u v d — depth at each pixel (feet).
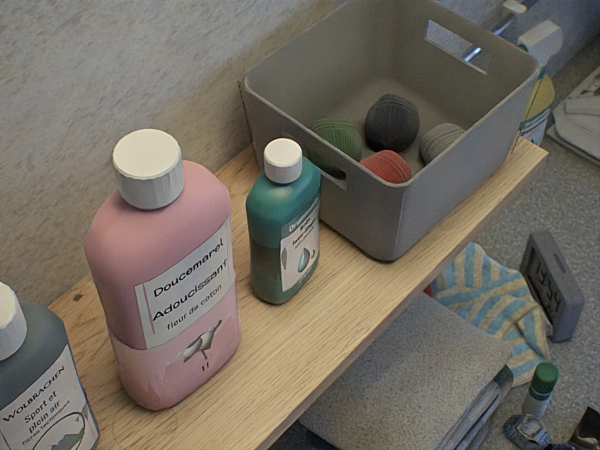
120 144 2.243
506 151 3.316
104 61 2.672
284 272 2.921
